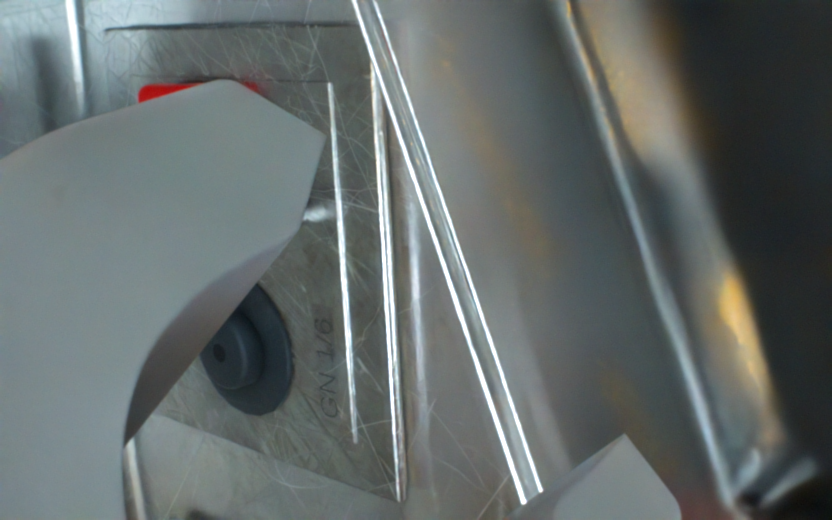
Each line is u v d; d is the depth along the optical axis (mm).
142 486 563
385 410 420
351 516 461
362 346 421
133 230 115
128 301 108
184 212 122
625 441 149
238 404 474
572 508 130
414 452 428
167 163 126
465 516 418
